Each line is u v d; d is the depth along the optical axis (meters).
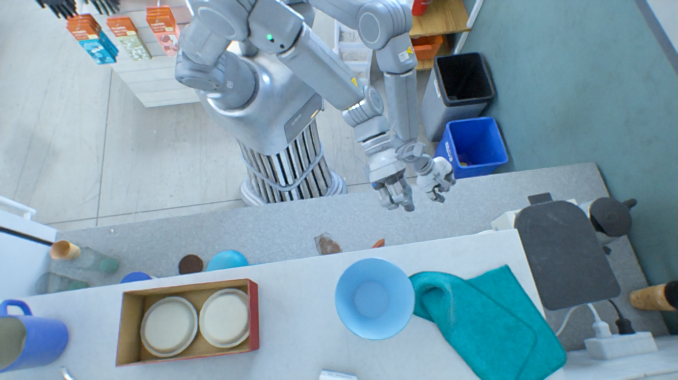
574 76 1.410
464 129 2.067
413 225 1.242
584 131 1.395
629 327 0.931
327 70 0.645
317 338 0.628
